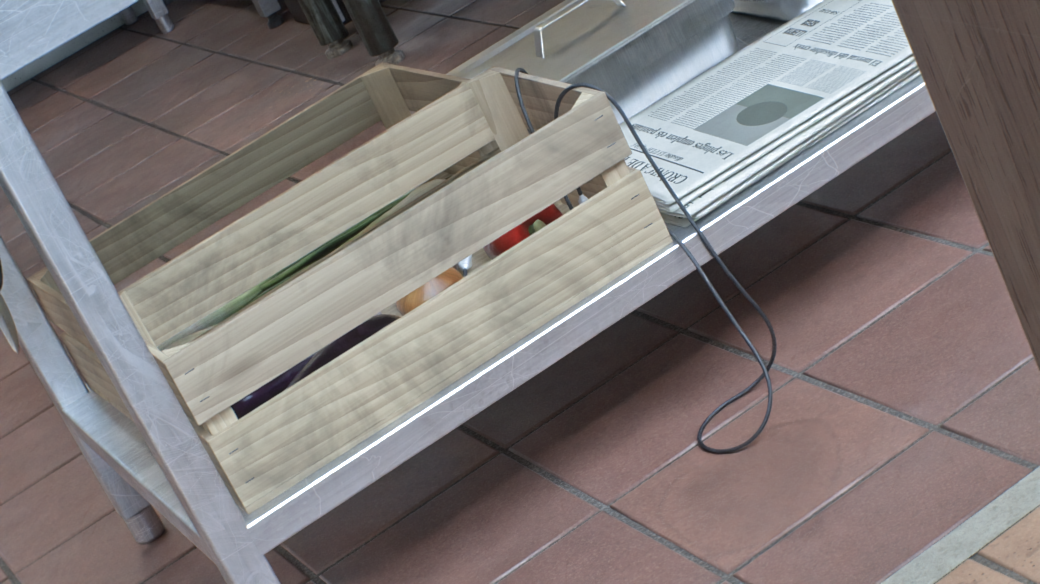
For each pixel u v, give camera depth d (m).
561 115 2.375
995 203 0.694
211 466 2.136
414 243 2.201
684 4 2.653
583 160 2.258
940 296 2.421
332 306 2.178
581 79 2.622
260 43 4.824
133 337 2.084
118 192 4.266
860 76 2.400
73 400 2.689
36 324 2.655
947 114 0.690
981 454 2.103
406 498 2.559
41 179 2.024
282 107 4.285
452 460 2.594
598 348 2.690
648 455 2.394
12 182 2.013
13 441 3.303
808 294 2.568
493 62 2.794
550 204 2.252
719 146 2.398
